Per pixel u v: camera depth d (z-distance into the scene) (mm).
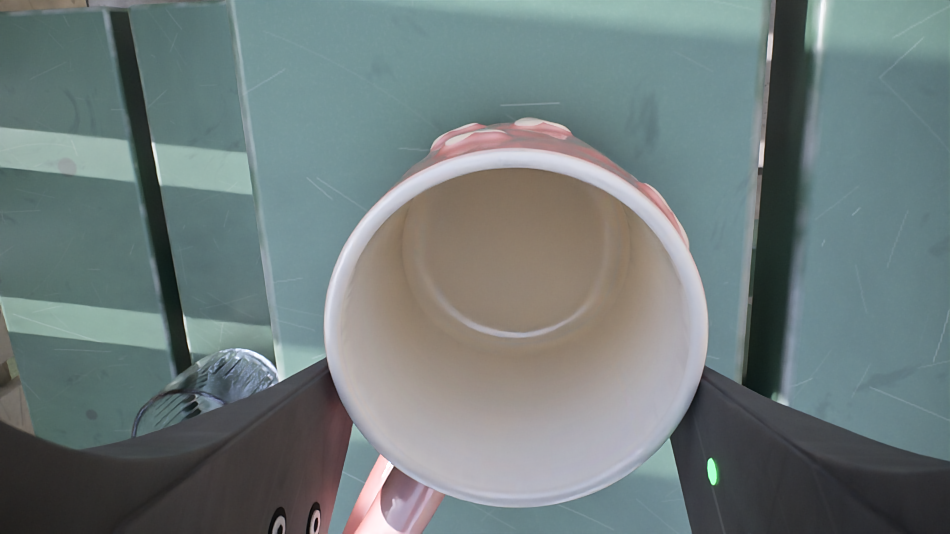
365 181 193
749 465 107
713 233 192
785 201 198
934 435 206
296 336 208
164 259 530
